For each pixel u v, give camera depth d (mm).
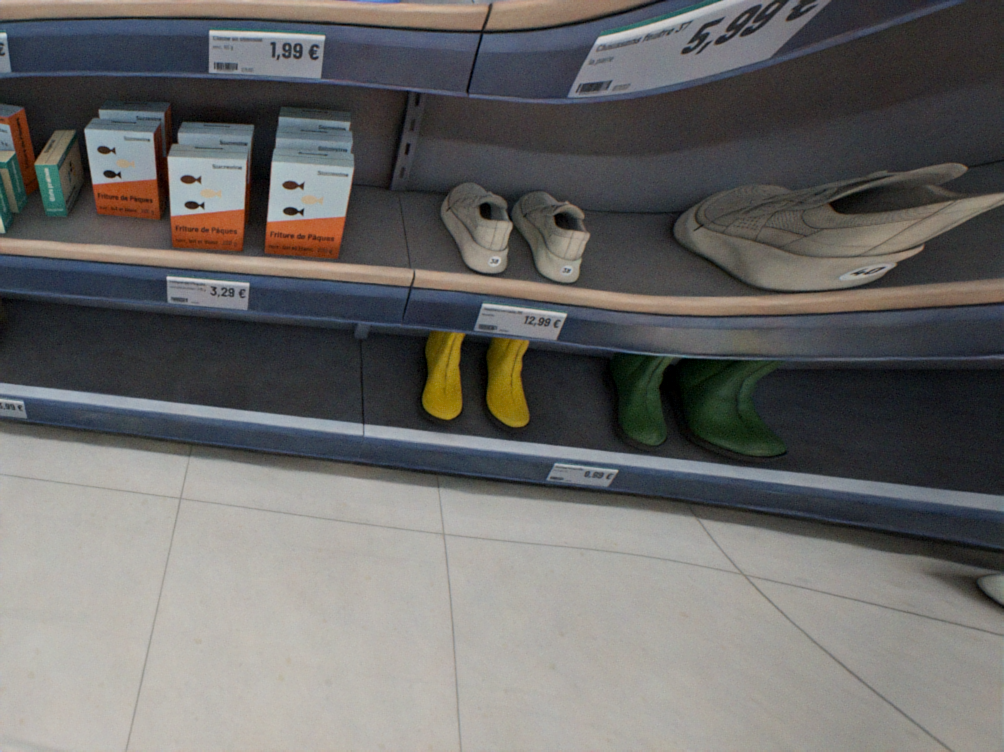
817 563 1206
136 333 1513
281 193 936
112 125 1011
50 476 1396
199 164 923
